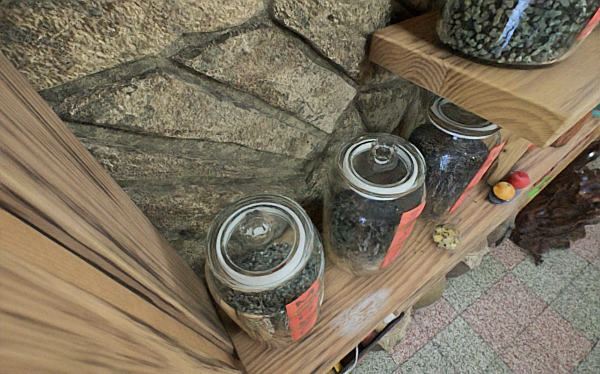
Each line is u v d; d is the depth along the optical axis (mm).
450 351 1776
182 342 235
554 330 1838
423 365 1731
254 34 335
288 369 464
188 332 324
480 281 2066
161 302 268
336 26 385
